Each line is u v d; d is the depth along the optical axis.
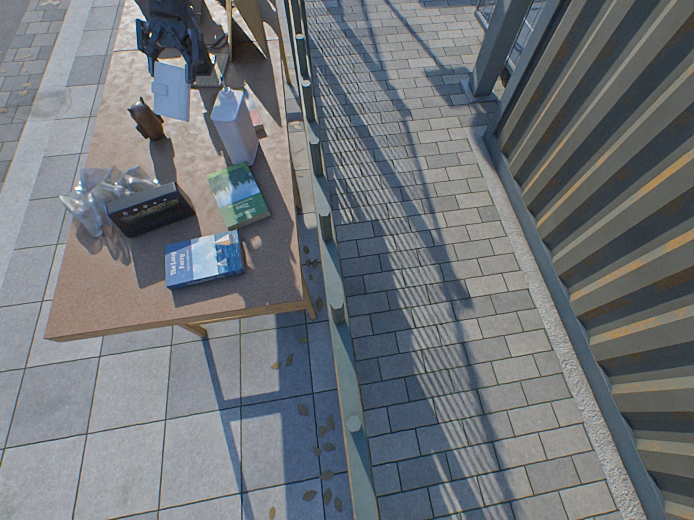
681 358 1.021
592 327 1.362
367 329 1.472
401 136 1.983
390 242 1.667
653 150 1.015
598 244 1.253
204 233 0.816
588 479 1.250
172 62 1.090
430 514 1.188
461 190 1.822
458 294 1.557
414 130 2.008
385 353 1.429
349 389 0.346
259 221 0.836
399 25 2.471
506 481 1.239
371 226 1.704
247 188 0.853
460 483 1.232
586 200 1.283
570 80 1.278
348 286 1.557
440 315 1.510
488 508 1.201
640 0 0.986
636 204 1.080
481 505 1.205
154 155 0.918
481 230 1.714
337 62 2.263
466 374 1.401
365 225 1.706
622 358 1.222
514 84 1.617
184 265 0.752
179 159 0.915
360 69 2.239
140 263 0.777
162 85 0.713
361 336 1.457
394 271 1.598
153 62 0.700
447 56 2.328
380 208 1.754
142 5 1.102
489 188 1.832
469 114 2.083
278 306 0.763
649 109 1.010
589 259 1.315
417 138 1.980
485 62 1.951
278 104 1.020
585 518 1.197
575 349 1.450
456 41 2.407
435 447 1.280
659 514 1.149
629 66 1.040
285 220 0.840
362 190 1.801
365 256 1.628
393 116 2.054
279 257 0.794
